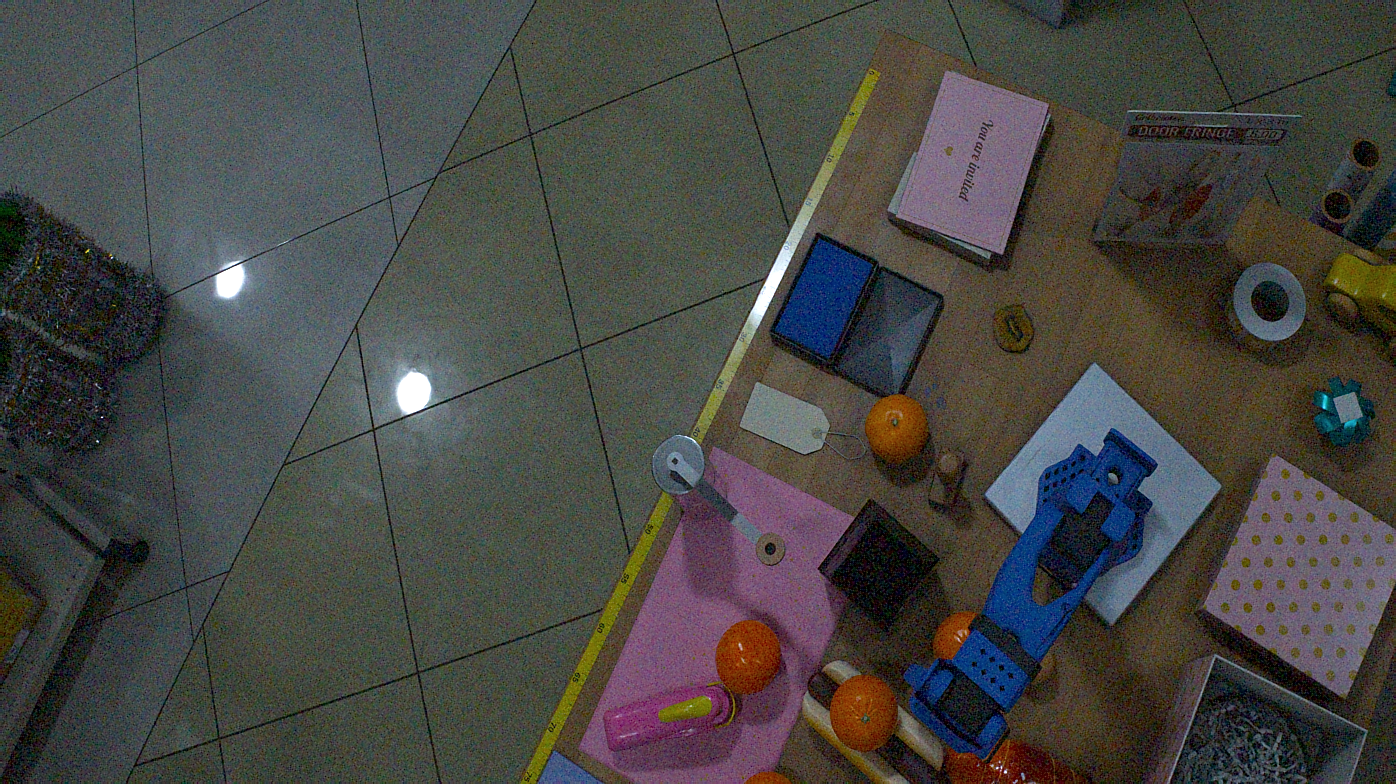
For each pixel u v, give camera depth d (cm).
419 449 216.4
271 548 217.3
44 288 201.2
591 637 109.0
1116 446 95.8
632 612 108.8
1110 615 99.0
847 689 94.3
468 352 219.5
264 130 243.2
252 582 216.3
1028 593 77.7
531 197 225.4
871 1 222.2
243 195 239.9
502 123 231.1
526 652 202.4
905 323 110.5
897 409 103.6
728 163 218.9
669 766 104.5
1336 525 94.9
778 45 223.4
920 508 106.1
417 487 214.5
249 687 211.0
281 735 207.3
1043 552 92.6
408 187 231.7
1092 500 78.3
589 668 108.2
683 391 209.0
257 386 227.0
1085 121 112.4
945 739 83.2
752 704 104.5
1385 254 126.3
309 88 243.6
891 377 109.4
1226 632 97.4
